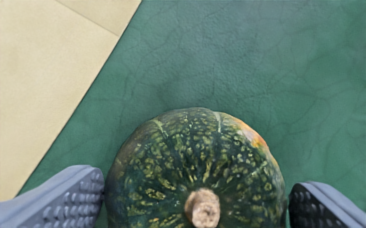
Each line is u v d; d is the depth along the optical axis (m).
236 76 0.141
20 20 0.129
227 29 0.144
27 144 0.121
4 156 0.119
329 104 0.146
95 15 0.134
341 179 0.140
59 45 0.129
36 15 0.130
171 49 0.138
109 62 0.132
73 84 0.127
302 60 0.147
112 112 0.129
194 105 0.135
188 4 0.143
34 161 0.120
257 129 0.138
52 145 0.123
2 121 0.121
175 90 0.135
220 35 0.143
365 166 0.143
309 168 0.139
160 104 0.133
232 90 0.139
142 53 0.136
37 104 0.124
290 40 0.148
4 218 0.058
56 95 0.126
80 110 0.127
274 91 0.143
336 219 0.068
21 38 0.127
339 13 0.154
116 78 0.132
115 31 0.134
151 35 0.138
